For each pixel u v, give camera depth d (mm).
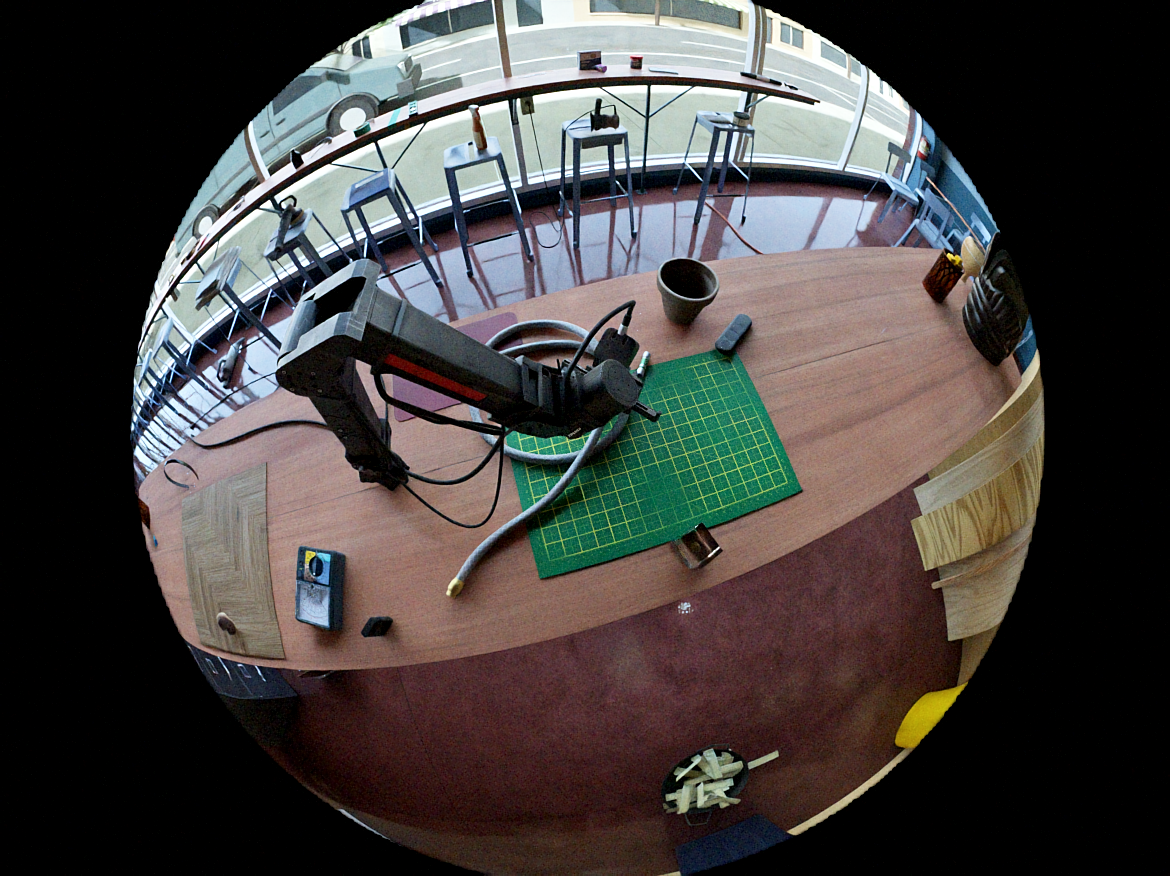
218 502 593
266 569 540
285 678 1277
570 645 1425
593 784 1149
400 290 2241
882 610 1370
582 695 1335
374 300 277
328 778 1004
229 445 654
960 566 1219
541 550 562
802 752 1120
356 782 1044
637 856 904
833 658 1311
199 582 507
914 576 1412
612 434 617
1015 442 830
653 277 777
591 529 573
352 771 1079
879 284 784
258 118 2076
